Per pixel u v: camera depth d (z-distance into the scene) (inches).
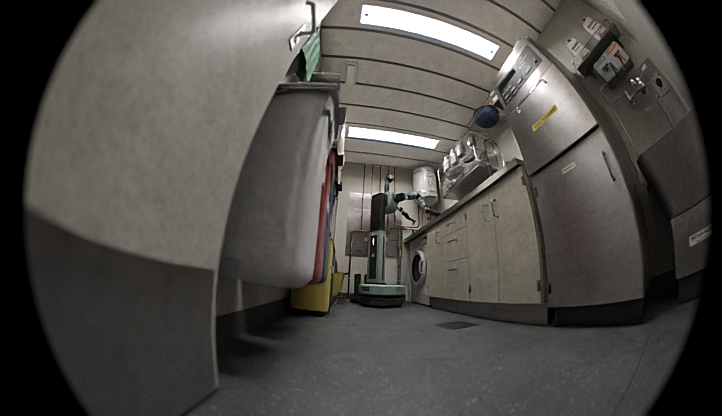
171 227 7.15
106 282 2.56
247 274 15.37
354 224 116.30
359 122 92.82
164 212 6.58
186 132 7.38
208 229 10.73
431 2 35.57
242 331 23.90
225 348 16.66
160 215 6.29
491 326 33.55
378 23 44.79
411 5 38.18
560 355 11.60
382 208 91.54
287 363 17.65
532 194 32.57
